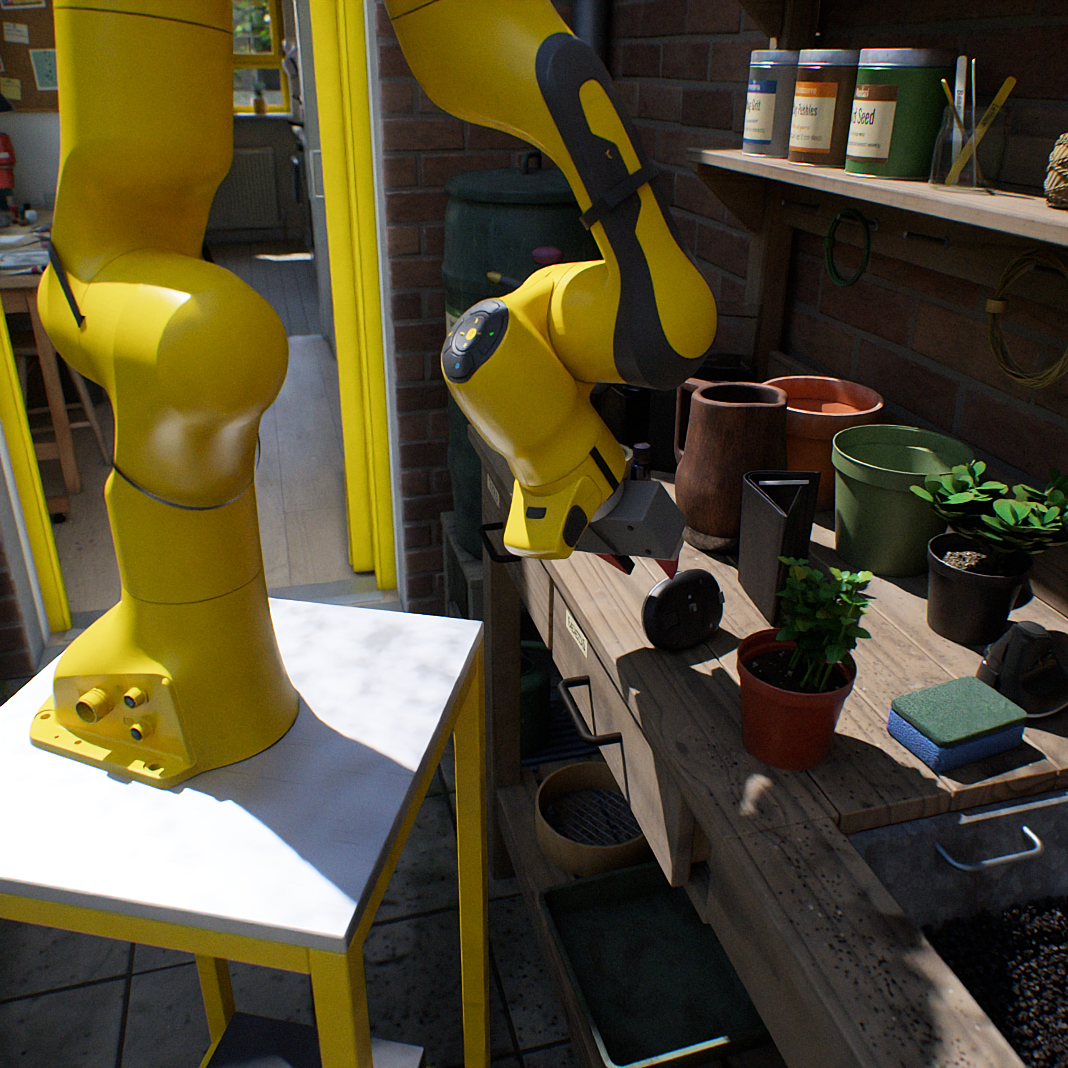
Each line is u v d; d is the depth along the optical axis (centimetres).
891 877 74.3
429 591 264.9
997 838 76.4
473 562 222.8
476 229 191.2
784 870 68.5
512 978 164.7
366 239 242.9
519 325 72.5
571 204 188.4
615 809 170.6
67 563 299.3
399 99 212.9
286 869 68.0
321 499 343.2
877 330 131.3
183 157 62.2
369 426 262.5
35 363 425.5
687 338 71.4
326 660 91.6
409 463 248.0
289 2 759.2
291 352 514.6
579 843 154.5
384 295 240.0
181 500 69.1
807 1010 66.8
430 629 96.6
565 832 164.4
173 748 77.0
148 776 75.5
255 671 78.3
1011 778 77.4
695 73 176.4
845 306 137.9
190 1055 151.8
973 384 114.7
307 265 731.0
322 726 82.5
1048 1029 68.1
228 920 64.3
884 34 123.8
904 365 126.7
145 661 75.0
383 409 262.0
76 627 264.7
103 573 293.5
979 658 92.9
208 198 69.5
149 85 59.6
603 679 98.3
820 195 134.5
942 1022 57.7
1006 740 79.5
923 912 75.3
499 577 157.3
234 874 67.5
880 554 106.5
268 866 68.2
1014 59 103.1
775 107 124.3
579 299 74.7
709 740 81.5
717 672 90.6
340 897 65.7
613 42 213.9
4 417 237.6
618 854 154.7
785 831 71.9
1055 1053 68.7
